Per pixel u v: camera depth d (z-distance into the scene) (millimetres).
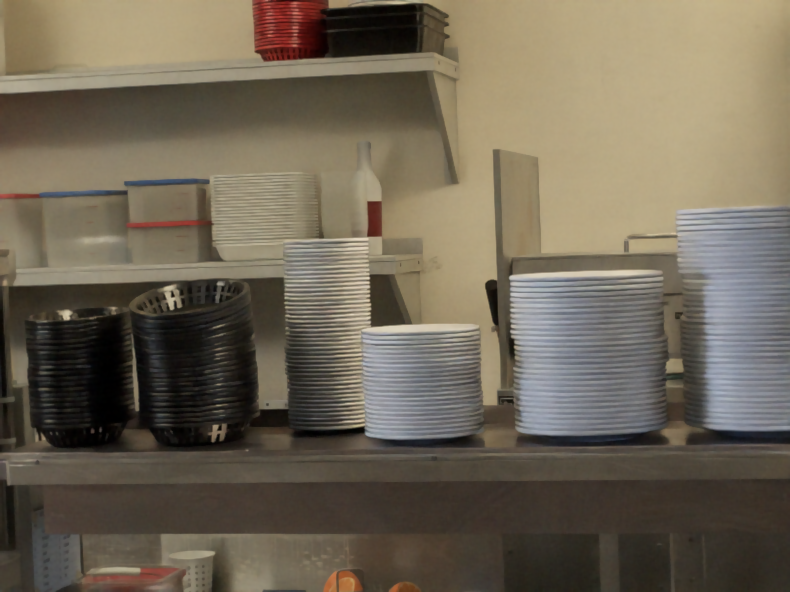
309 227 4660
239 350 2905
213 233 4866
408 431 2773
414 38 4413
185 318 2820
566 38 4656
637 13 4617
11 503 3199
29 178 4965
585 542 3784
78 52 4922
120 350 2962
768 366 2673
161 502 2841
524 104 4684
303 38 4507
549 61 4667
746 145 4575
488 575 4680
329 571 4765
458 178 4712
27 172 4965
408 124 4747
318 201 4804
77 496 2869
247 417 2926
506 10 4684
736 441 2699
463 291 4735
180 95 4869
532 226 4256
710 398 2724
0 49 4757
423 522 2758
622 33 4626
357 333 2982
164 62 4874
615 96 4636
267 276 4499
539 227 4366
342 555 4756
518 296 2776
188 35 4858
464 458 2722
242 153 4841
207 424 2856
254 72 4485
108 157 4917
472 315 4733
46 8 4936
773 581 3710
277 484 2802
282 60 4524
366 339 2840
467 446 2758
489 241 4716
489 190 4711
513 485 2728
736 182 4584
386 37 4425
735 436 2760
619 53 4630
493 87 4698
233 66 4495
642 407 2732
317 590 4774
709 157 4595
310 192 4647
